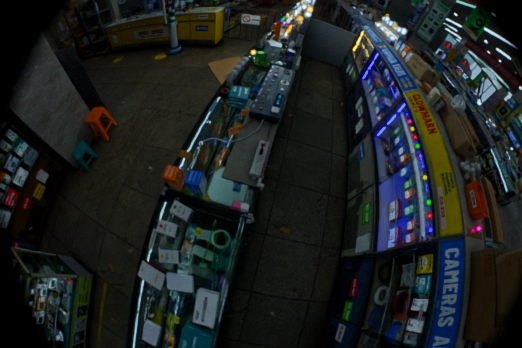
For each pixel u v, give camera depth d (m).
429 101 1.037
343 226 1.967
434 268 0.619
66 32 1.917
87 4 1.464
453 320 0.377
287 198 1.998
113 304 1.103
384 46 1.676
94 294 1.062
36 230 0.926
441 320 0.425
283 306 1.516
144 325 0.528
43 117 0.792
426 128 0.975
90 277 1.057
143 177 1.795
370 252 1.280
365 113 2.036
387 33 1.752
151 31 2.569
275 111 1.088
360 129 2.121
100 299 1.066
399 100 1.314
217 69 2.763
